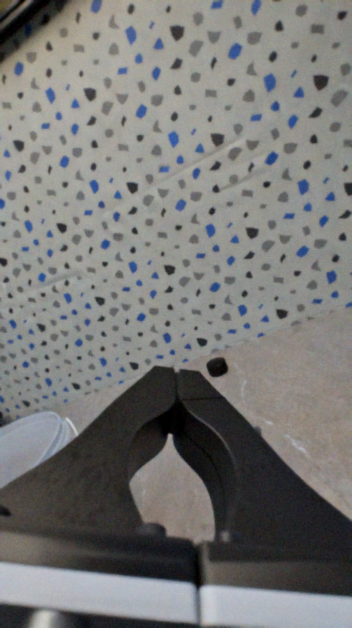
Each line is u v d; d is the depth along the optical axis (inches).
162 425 3.45
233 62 23.11
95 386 36.51
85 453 2.64
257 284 28.64
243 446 2.99
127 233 29.33
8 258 32.77
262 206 26.24
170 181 26.97
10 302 34.69
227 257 28.31
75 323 33.98
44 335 35.36
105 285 31.67
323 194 25.03
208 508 14.32
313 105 23.08
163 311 31.43
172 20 22.91
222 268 28.75
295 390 19.78
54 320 34.38
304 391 19.26
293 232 26.48
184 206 27.48
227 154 25.38
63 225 30.29
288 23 21.66
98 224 29.57
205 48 23.13
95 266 31.15
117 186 27.99
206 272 29.17
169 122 25.37
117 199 28.40
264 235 27.02
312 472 13.63
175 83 24.32
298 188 25.23
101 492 2.31
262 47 22.44
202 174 26.27
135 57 24.21
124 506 2.23
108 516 2.14
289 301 28.61
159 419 3.33
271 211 26.24
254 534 2.16
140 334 32.88
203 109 24.58
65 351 35.57
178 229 28.28
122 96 25.36
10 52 25.78
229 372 26.21
